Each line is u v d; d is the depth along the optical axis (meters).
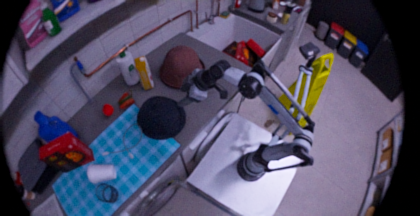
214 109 0.916
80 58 0.760
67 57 0.687
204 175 0.889
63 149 0.572
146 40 1.081
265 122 1.888
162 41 1.208
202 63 1.084
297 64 2.398
